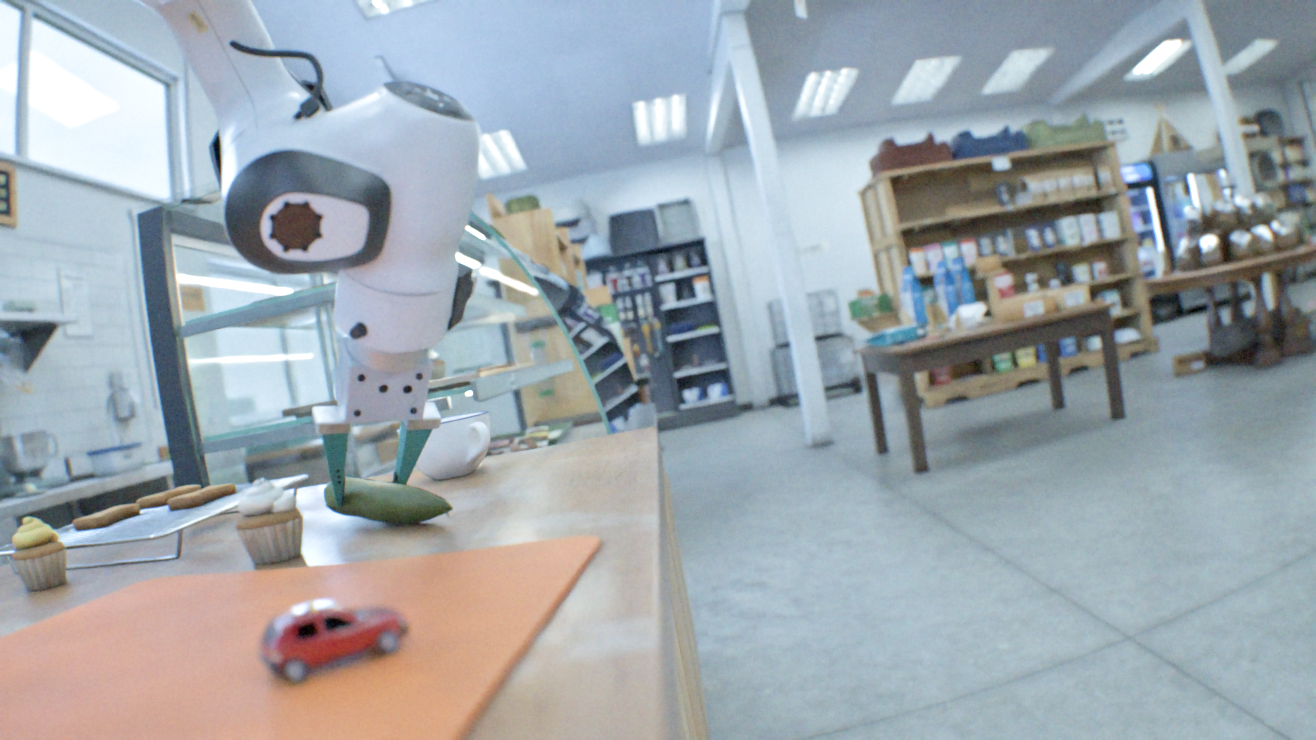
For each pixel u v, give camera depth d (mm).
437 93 533
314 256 489
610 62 6988
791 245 6094
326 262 494
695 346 9679
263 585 467
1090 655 1761
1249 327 4702
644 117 8377
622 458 811
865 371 5227
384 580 442
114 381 3433
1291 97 9259
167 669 307
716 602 3007
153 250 1108
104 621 404
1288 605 1541
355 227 493
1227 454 2975
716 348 9672
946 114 9612
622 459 804
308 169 466
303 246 482
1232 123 5964
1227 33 7546
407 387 616
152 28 4138
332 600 410
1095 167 6984
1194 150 8660
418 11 5514
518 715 238
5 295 2696
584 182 9742
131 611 426
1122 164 9536
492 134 8038
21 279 2819
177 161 4477
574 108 7825
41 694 271
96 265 3433
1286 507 2147
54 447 2895
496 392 1256
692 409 9262
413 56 6146
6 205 2735
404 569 463
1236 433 3236
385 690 267
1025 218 7049
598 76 7224
